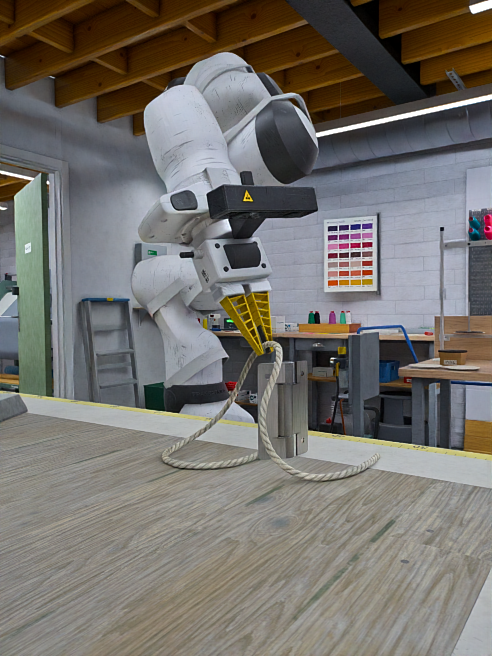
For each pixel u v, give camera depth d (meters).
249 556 0.342
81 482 0.494
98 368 4.095
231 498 0.447
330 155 4.130
